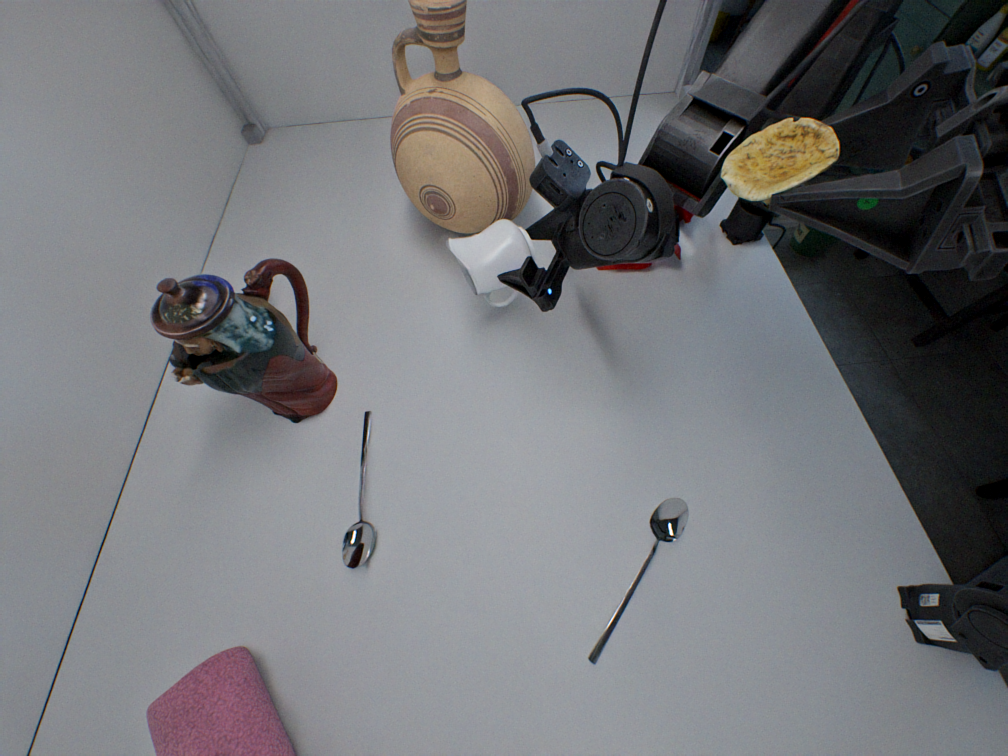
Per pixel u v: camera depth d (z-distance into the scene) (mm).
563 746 359
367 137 805
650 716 367
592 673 383
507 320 582
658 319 575
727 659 385
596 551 434
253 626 409
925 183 175
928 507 1277
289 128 828
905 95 215
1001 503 1275
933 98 213
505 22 712
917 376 1496
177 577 433
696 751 354
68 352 437
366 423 505
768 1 281
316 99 793
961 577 1181
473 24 710
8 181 397
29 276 408
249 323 379
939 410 1430
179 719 310
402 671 388
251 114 780
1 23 403
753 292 593
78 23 483
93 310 469
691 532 440
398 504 463
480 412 515
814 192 211
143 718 376
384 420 513
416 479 476
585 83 819
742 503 453
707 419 501
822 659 383
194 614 416
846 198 209
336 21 685
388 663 392
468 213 544
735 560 426
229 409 527
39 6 440
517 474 476
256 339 382
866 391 1473
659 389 523
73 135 465
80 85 478
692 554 430
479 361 551
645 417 505
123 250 514
